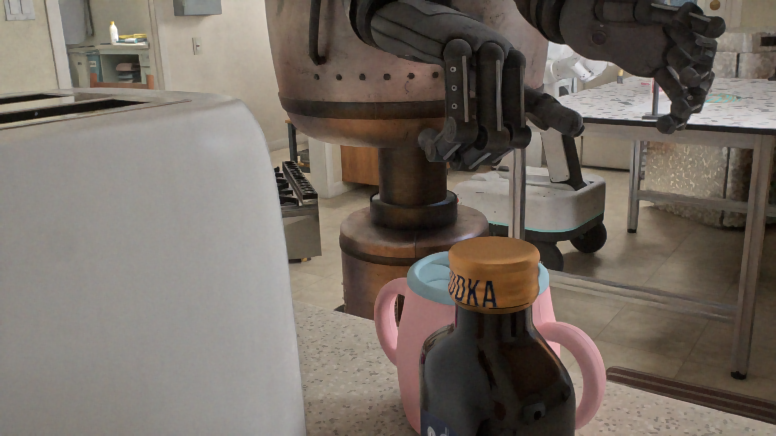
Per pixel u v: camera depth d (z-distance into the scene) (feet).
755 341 8.002
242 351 0.873
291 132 15.687
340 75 2.650
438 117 2.675
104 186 0.701
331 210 13.902
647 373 7.368
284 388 0.960
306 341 1.643
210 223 0.810
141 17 24.376
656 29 1.558
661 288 9.572
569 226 9.633
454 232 3.154
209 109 0.828
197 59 17.555
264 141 0.935
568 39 1.742
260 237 0.889
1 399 0.636
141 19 24.403
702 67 1.387
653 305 7.564
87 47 26.545
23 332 0.646
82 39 25.653
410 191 3.207
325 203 14.425
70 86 9.819
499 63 1.163
